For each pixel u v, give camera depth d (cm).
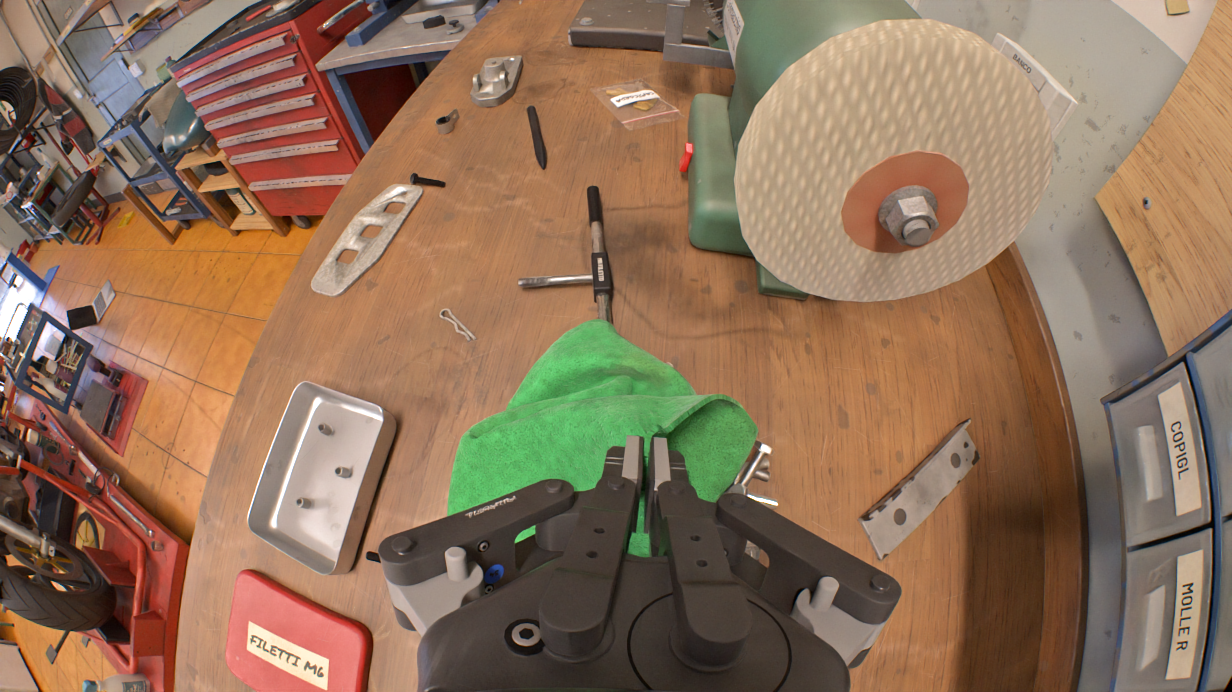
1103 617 8.7
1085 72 13.3
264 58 77.8
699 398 18.4
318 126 98.5
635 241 31.2
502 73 40.1
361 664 16.5
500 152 37.2
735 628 5.6
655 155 36.3
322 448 23.7
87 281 163.5
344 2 83.7
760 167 13.8
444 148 38.1
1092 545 12.7
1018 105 7.8
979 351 25.5
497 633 6.3
